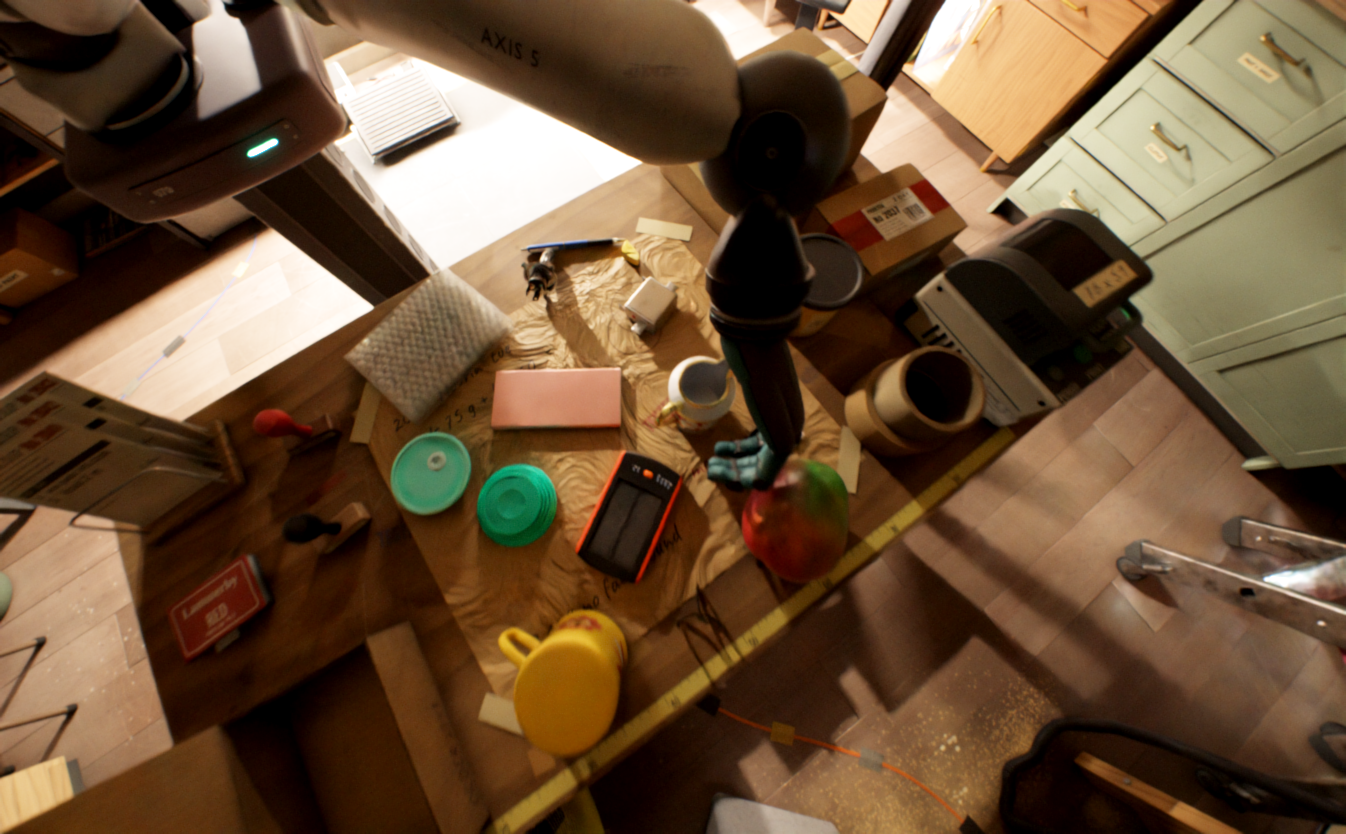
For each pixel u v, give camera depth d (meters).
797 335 0.489
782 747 1.097
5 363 1.426
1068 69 1.211
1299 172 0.889
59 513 1.269
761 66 0.169
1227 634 1.161
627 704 0.389
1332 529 1.242
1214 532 1.244
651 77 0.169
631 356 0.488
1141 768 1.069
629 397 0.474
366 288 0.889
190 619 0.393
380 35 0.189
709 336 0.495
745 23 1.897
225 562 0.424
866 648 1.164
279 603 0.413
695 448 0.457
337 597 0.415
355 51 1.761
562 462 0.453
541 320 0.502
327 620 0.409
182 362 1.421
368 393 0.476
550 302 0.509
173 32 0.426
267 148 0.427
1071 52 1.183
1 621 1.173
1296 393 1.090
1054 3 1.152
